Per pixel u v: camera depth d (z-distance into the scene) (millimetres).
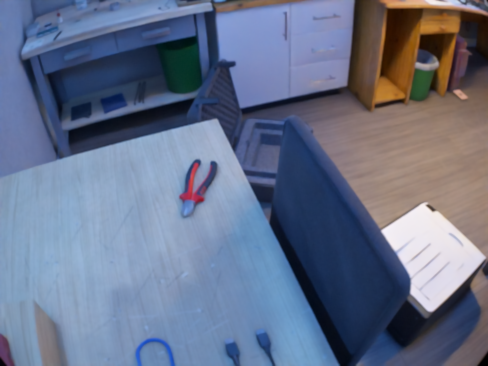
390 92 2449
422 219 1512
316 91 2436
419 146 2177
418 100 2485
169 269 730
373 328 589
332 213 656
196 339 629
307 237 765
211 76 1868
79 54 1705
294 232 812
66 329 637
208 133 1004
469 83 2679
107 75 2407
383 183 1987
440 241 1415
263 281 705
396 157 2119
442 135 2241
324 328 750
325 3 2040
